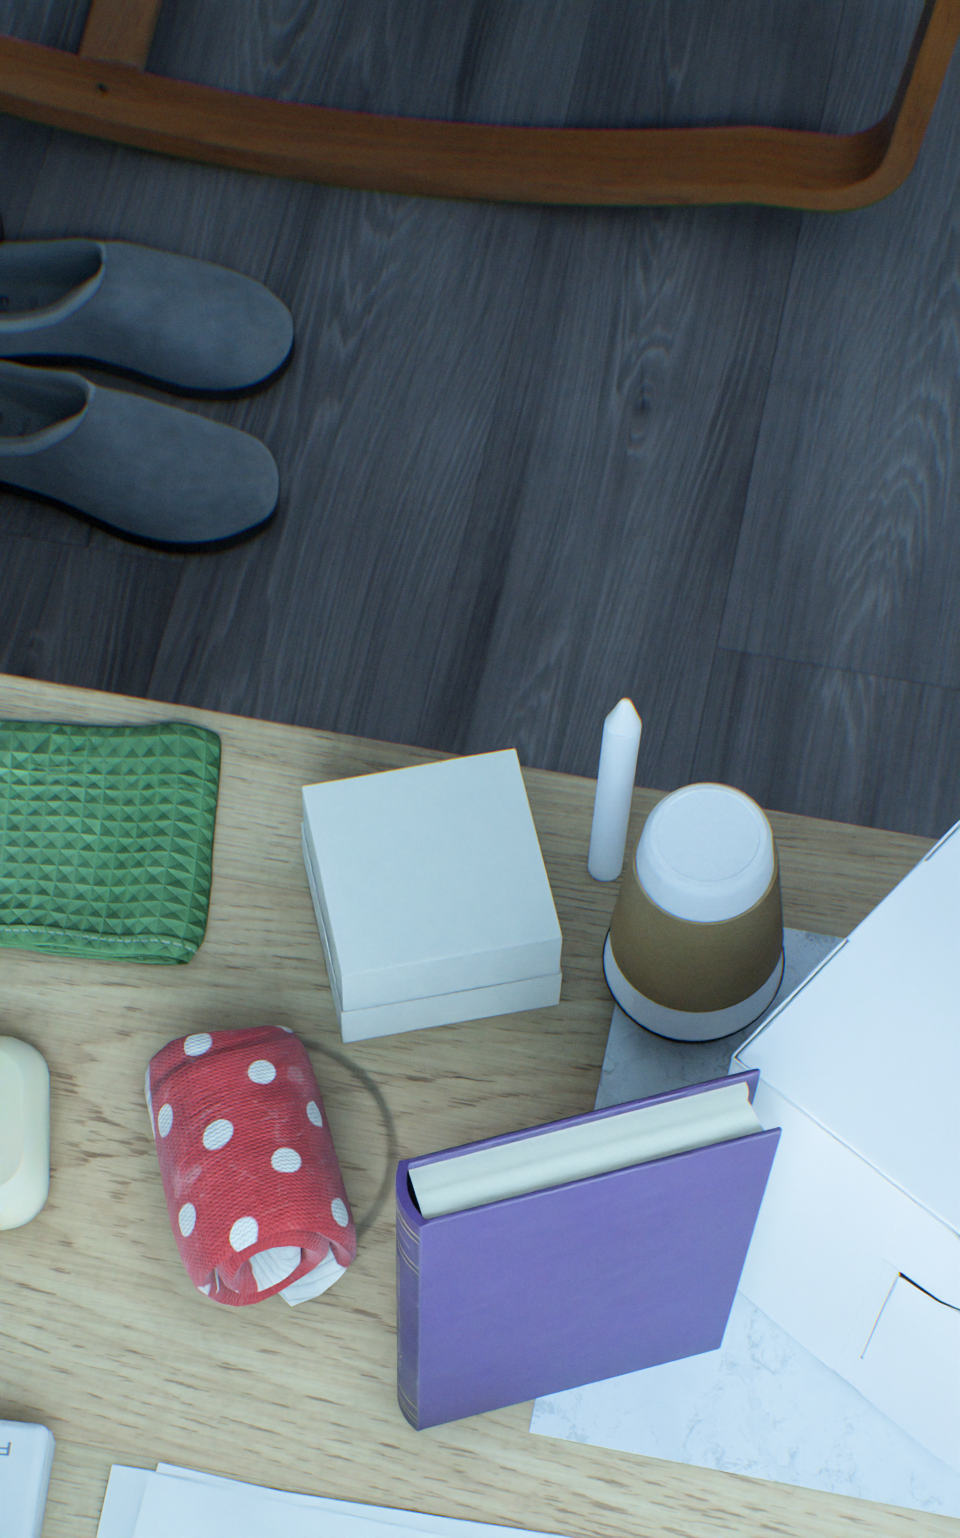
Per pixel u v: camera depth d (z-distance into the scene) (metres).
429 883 1.022
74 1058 1.052
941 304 2.134
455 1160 0.840
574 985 1.063
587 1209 0.852
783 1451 0.990
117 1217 1.027
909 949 0.897
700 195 2.126
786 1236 0.946
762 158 2.114
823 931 1.071
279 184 2.183
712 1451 0.990
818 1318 0.975
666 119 2.206
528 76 2.224
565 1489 0.985
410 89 2.220
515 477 2.074
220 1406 0.998
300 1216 0.965
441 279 2.146
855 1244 0.910
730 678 2.005
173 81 2.184
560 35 2.240
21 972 1.066
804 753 1.980
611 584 2.037
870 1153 0.869
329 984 1.064
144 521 2.025
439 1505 0.983
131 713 1.111
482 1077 1.048
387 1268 1.018
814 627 2.021
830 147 2.116
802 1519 0.981
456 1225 0.834
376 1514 0.981
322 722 1.992
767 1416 0.995
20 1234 1.024
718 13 2.248
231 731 1.108
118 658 2.014
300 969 1.066
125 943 1.060
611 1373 0.995
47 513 2.064
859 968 0.894
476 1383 0.965
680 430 2.090
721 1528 0.980
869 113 2.207
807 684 2.002
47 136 2.203
